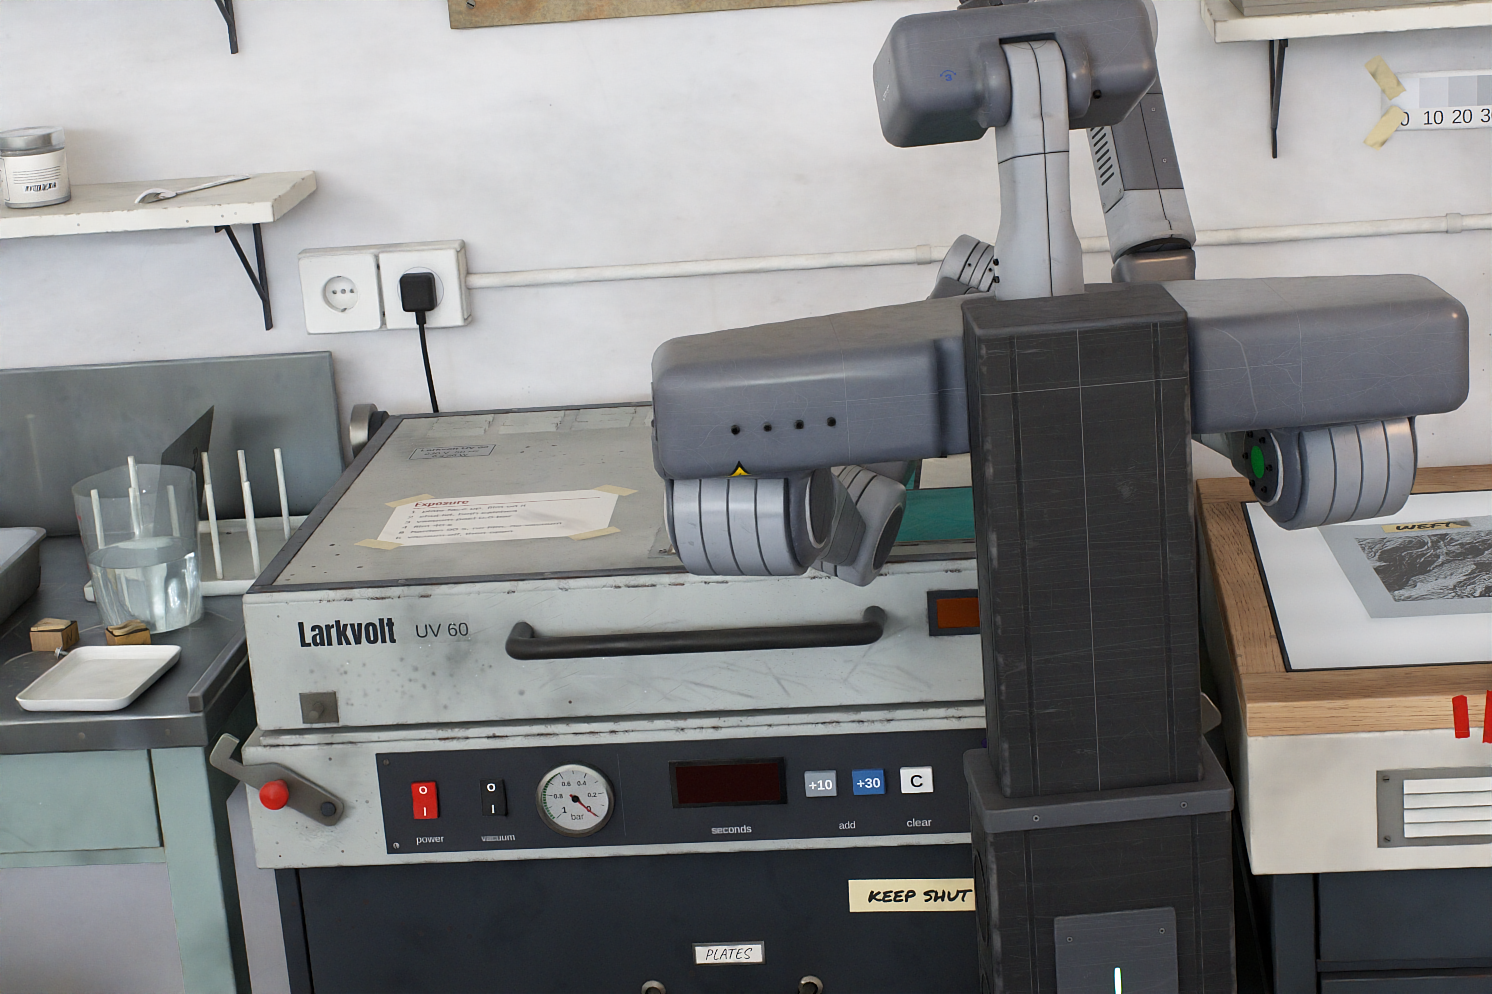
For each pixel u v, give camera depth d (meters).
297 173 3.090
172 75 3.095
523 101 3.068
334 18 3.062
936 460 2.713
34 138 2.980
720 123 3.056
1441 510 2.887
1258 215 3.032
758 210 3.078
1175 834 1.878
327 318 3.112
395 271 3.091
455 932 2.574
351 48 3.069
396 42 3.063
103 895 3.374
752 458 1.895
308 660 2.492
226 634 2.806
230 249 3.143
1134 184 2.354
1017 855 1.876
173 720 2.596
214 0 3.016
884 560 2.363
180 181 3.100
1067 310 1.827
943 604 2.424
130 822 2.658
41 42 3.098
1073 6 1.947
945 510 2.551
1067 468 1.823
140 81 3.100
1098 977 1.900
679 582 2.442
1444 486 2.965
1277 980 2.506
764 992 2.563
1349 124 2.997
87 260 3.161
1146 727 1.873
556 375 3.149
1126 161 2.360
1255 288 1.970
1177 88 3.003
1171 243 2.357
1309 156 3.010
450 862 2.555
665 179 3.078
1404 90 2.981
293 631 2.486
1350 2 2.777
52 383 3.147
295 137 3.102
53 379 3.146
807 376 1.883
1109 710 1.868
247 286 3.153
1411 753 2.405
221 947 2.688
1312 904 2.483
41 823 2.667
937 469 2.683
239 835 3.337
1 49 3.104
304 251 3.116
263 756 2.521
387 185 3.107
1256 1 2.779
